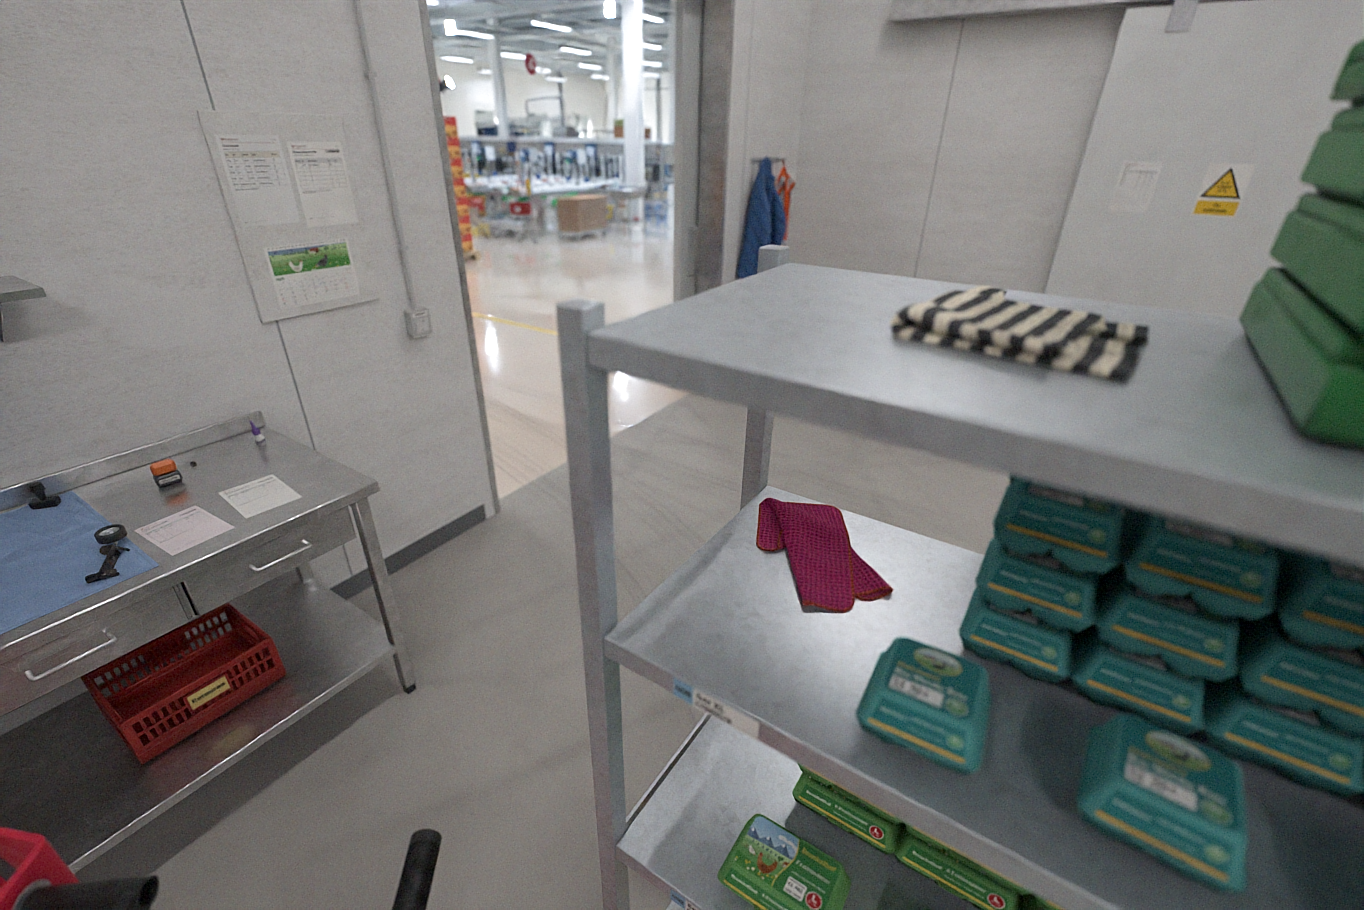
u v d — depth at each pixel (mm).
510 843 1799
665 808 923
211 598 1589
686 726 2164
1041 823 506
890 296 657
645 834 889
